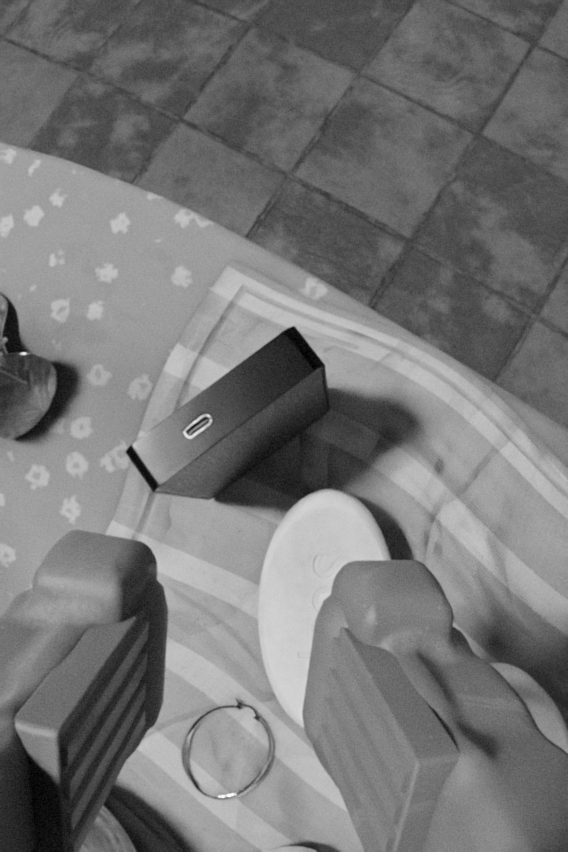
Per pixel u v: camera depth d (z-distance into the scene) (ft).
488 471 0.934
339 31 4.110
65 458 1.000
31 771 0.219
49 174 1.056
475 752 0.228
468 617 0.917
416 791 0.225
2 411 0.969
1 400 0.966
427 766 0.223
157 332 1.007
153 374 1.001
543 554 0.914
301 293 0.992
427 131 3.977
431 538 0.934
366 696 0.270
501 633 0.910
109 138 4.179
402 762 0.230
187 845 0.916
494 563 0.921
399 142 3.985
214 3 4.224
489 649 0.909
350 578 0.323
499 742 0.245
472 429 0.942
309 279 0.996
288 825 0.907
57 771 0.217
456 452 0.941
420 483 0.943
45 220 1.047
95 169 4.163
